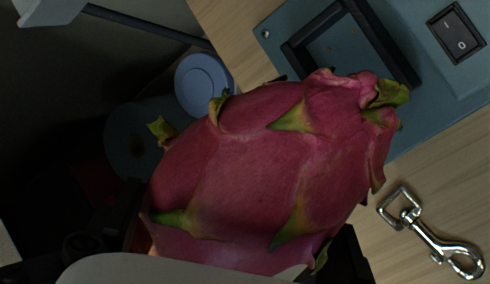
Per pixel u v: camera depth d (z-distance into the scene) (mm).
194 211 185
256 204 184
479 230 448
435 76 431
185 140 206
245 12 522
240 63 533
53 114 1022
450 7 351
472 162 442
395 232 483
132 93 1186
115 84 1071
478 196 444
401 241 482
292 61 458
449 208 457
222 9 533
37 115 980
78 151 1265
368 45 454
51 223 978
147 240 998
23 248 1030
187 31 1039
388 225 485
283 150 187
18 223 1029
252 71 528
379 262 495
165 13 903
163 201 199
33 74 821
